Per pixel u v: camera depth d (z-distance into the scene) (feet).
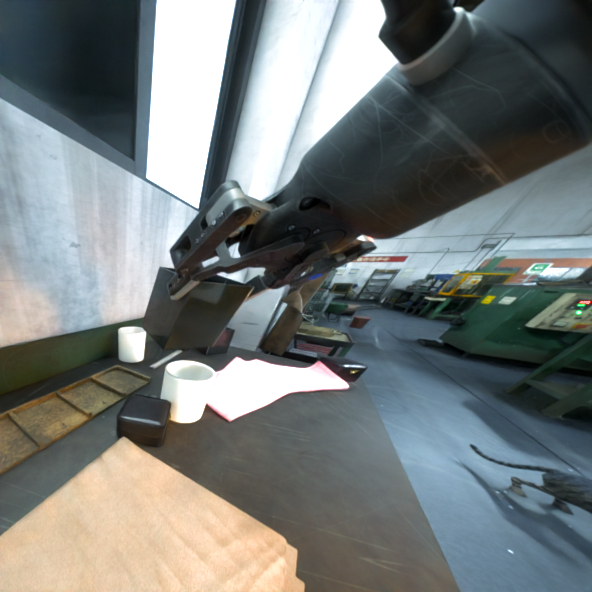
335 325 13.320
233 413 1.106
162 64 1.770
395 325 14.017
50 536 0.573
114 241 1.482
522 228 21.962
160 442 0.881
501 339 7.437
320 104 2.978
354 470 0.821
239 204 0.310
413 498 0.722
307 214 0.342
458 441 3.809
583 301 6.038
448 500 2.759
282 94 2.451
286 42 2.184
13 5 0.995
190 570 0.517
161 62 1.757
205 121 2.430
